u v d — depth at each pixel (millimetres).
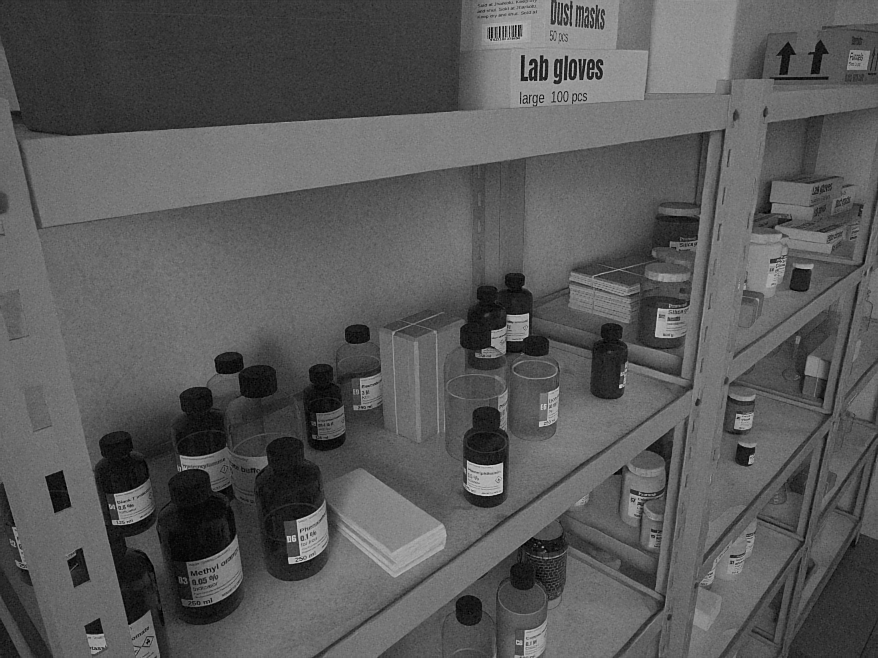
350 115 552
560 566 1116
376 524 668
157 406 861
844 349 1725
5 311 711
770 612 2161
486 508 738
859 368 2064
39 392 754
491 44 794
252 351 946
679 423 1051
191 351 878
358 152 443
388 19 552
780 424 1743
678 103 747
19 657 807
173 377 868
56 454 346
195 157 365
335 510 696
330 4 512
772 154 2239
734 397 1673
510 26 772
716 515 1386
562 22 771
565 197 1417
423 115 477
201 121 468
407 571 645
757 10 1890
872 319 2453
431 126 485
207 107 468
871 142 2384
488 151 536
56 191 320
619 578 1217
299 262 968
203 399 717
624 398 986
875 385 2581
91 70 427
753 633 2128
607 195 1538
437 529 662
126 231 782
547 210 1381
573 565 1251
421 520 673
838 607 2381
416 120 474
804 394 1904
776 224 1967
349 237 1023
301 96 516
